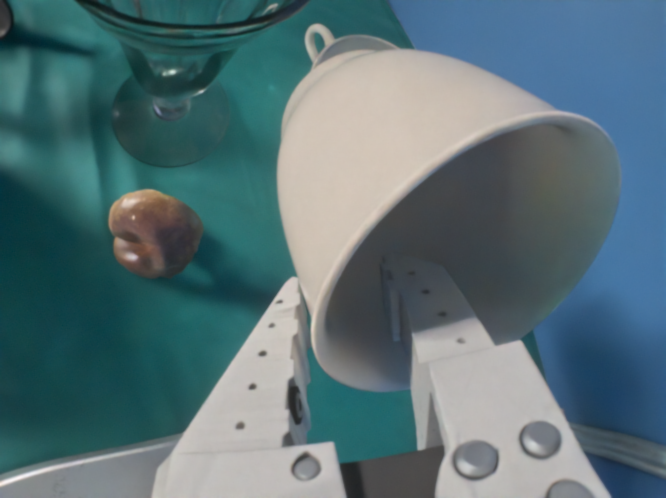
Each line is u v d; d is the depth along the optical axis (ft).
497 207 0.412
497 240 0.409
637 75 0.590
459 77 0.229
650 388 0.793
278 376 0.250
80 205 0.681
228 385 0.248
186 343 0.736
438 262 0.448
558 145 0.278
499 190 0.407
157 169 0.753
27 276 0.620
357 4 1.024
